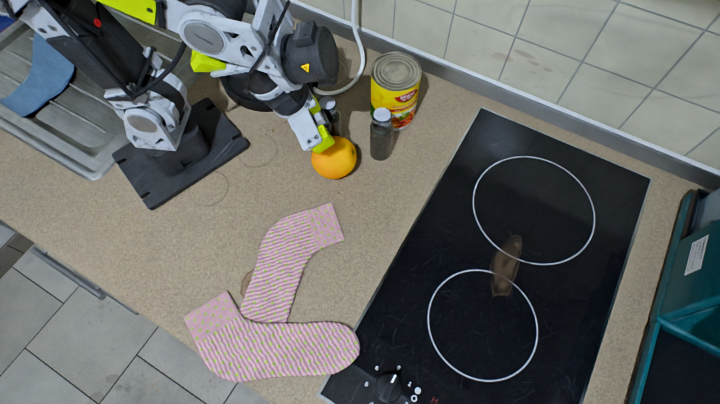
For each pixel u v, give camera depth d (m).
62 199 0.667
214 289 0.601
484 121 0.717
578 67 0.622
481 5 0.622
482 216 0.640
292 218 0.643
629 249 0.615
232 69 0.461
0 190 0.676
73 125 0.735
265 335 0.562
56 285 1.539
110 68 0.489
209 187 0.674
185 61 0.798
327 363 0.548
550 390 0.534
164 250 0.628
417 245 0.621
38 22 0.437
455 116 0.729
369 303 0.586
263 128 0.723
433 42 0.725
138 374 1.403
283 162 0.692
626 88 0.610
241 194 0.667
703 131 0.602
